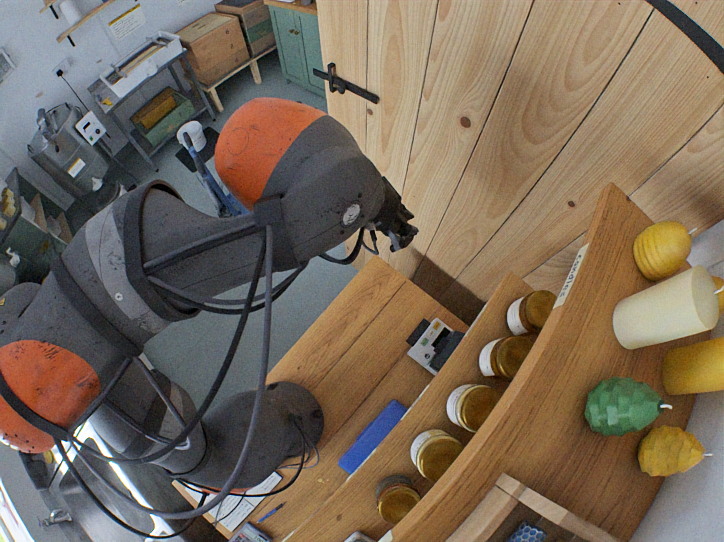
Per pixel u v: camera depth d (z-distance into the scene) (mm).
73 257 181
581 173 413
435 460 358
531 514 154
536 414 189
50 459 634
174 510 726
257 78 2416
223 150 260
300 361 908
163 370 1618
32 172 1414
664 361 194
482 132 507
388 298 979
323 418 843
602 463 169
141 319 218
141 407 290
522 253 688
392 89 568
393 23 426
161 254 210
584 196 441
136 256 194
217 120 2330
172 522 658
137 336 225
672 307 144
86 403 187
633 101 259
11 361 126
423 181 754
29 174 1393
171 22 1698
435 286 1224
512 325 482
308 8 1521
